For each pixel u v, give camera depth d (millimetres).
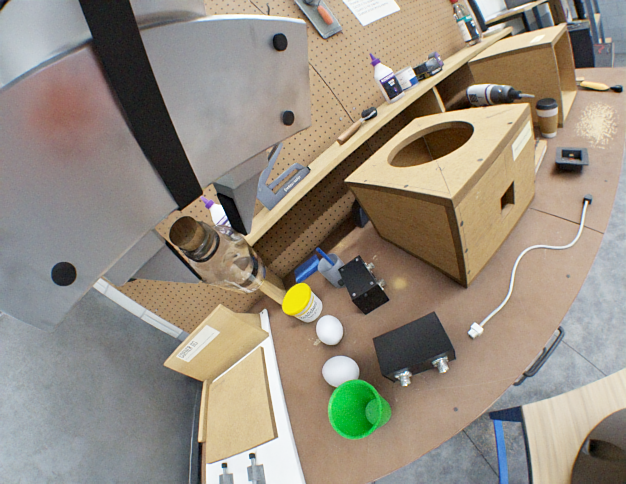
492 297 253
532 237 237
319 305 532
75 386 327
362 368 350
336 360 341
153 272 68
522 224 263
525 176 219
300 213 698
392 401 271
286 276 795
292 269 798
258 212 657
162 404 529
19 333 251
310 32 412
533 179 231
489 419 507
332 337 397
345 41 444
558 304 160
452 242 250
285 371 475
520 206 249
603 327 288
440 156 430
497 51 255
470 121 243
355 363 336
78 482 157
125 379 484
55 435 193
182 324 775
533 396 422
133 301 687
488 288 266
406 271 423
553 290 174
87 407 318
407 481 543
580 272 145
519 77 249
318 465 261
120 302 671
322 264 552
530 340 173
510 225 261
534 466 109
